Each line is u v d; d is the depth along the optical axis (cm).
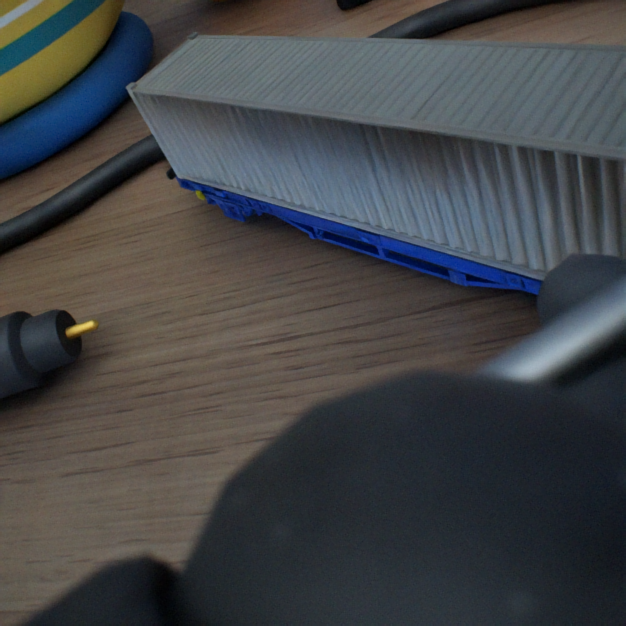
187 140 17.4
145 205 21.9
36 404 16.7
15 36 23.4
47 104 27.2
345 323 14.6
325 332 14.6
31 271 21.7
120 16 32.5
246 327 15.7
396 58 13.0
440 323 13.5
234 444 13.3
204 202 20.6
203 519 12.3
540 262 11.2
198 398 14.7
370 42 14.0
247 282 17.0
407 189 12.3
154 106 17.3
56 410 16.2
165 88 16.7
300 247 17.1
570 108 9.8
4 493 14.8
